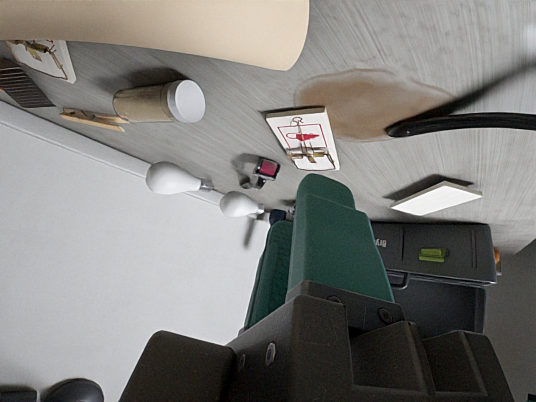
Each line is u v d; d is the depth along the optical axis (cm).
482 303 41.4
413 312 53.3
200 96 16.0
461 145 15.8
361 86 12.7
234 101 16.7
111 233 31.9
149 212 36.3
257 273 11.3
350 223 8.1
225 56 8.5
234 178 34.9
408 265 36.2
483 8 6.9
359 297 5.4
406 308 54.7
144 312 34.2
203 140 24.1
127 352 31.5
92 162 30.7
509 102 10.8
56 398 22.6
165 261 37.6
